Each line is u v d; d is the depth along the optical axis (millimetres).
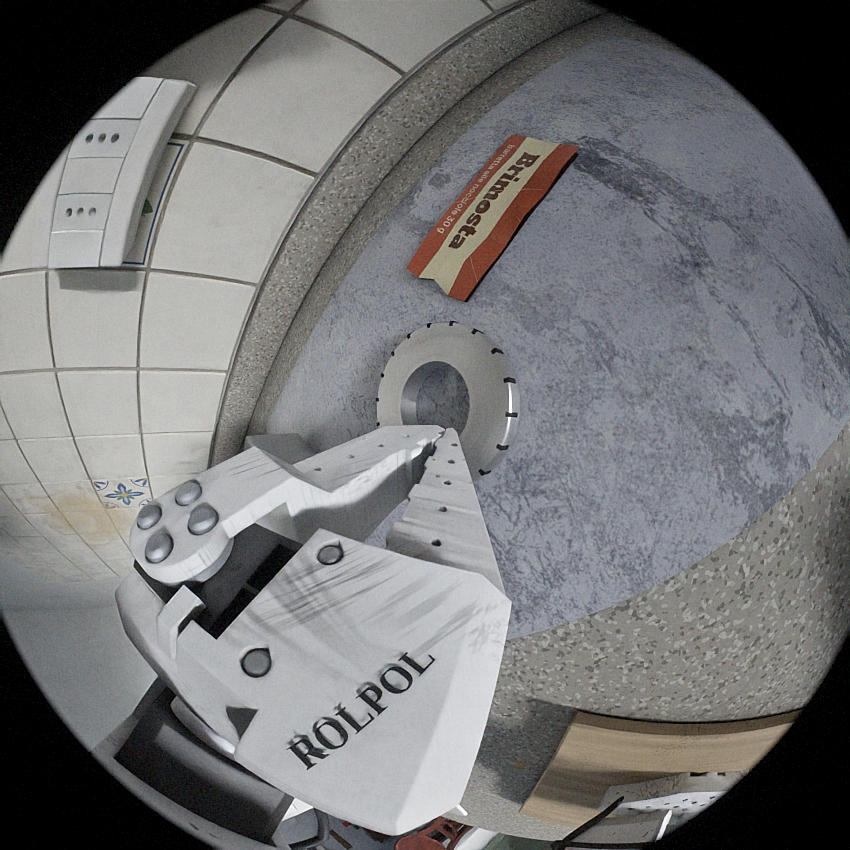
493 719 122
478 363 112
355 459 77
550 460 106
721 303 59
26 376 75
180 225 118
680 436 75
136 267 118
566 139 82
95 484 226
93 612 516
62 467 165
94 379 148
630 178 70
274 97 76
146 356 179
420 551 51
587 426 97
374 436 90
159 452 276
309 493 57
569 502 101
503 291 115
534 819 84
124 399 190
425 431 96
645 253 75
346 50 60
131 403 200
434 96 110
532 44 64
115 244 76
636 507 85
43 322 71
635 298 81
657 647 74
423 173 143
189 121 58
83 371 134
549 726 99
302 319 234
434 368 138
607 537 92
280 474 52
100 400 167
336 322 193
